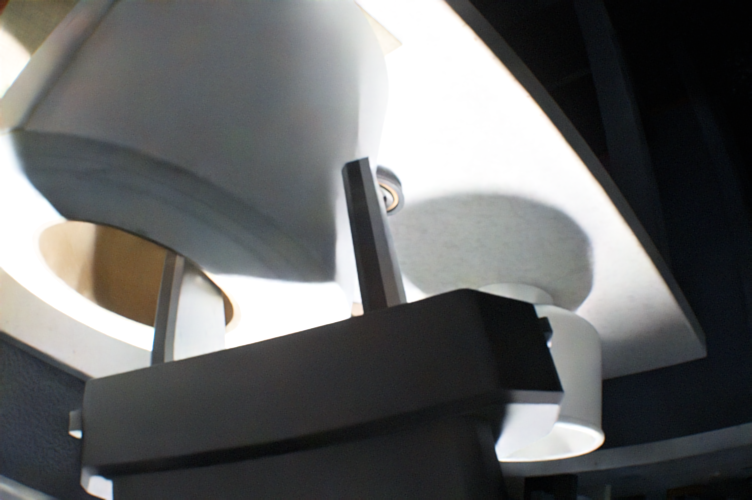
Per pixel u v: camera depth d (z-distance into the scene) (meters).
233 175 0.118
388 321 0.102
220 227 0.127
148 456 0.095
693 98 0.895
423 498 0.084
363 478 0.088
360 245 0.130
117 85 0.112
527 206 0.273
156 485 0.094
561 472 0.758
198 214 0.123
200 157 0.114
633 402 0.785
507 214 0.281
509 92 0.209
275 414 0.096
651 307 0.346
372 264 0.125
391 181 0.263
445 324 0.099
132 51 0.118
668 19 0.951
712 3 0.872
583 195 0.257
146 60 0.118
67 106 0.106
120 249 0.206
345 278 0.155
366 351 0.099
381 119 0.199
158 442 0.097
